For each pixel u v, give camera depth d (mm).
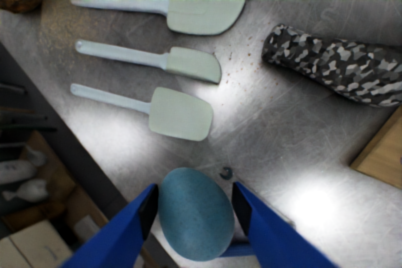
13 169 1290
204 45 159
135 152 215
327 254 170
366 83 106
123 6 167
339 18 126
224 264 214
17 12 209
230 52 154
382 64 98
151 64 171
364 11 121
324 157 151
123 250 54
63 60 215
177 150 195
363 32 123
